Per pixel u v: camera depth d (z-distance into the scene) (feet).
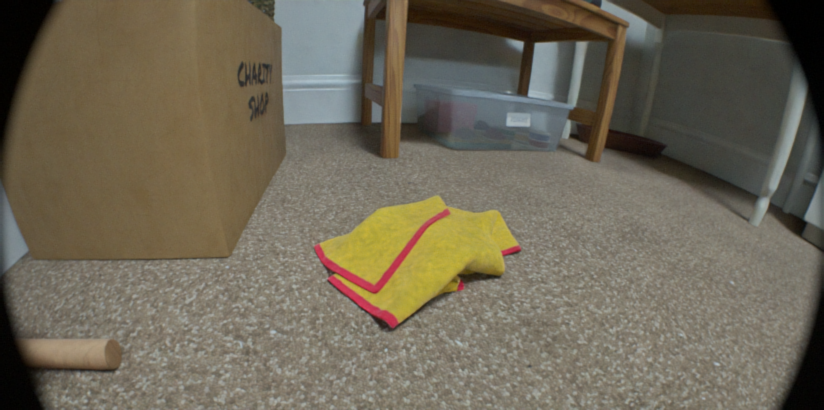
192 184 0.755
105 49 0.509
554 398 0.527
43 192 0.592
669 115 3.748
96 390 0.385
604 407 0.493
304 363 0.582
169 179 0.728
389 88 1.821
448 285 0.802
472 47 3.387
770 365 0.480
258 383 0.519
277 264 0.890
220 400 0.465
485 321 0.737
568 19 1.889
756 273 0.926
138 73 0.574
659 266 0.989
